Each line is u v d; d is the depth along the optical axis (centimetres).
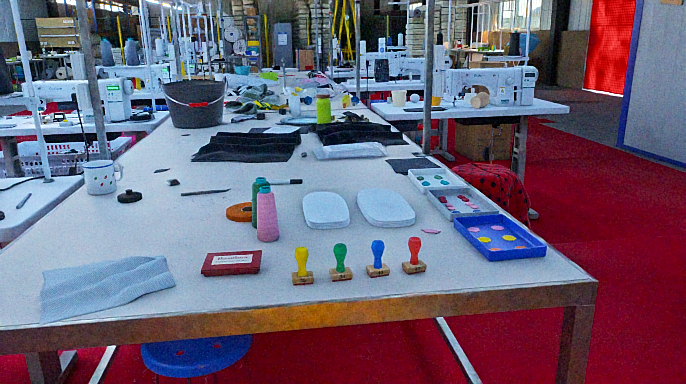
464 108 328.3
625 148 546.4
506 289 96.0
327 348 210.5
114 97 300.3
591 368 194.7
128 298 93.5
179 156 207.6
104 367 171.1
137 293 94.8
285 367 199.0
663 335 214.7
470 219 126.5
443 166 184.3
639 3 513.4
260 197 116.8
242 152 205.8
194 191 160.1
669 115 483.0
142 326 88.8
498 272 102.3
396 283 98.7
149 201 151.2
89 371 199.0
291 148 208.8
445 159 518.4
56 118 302.9
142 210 143.5
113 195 157.7
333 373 194.9
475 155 506.9
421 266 102.4
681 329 218.7
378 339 216.0
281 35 1797.7
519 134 357.9
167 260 111.0
